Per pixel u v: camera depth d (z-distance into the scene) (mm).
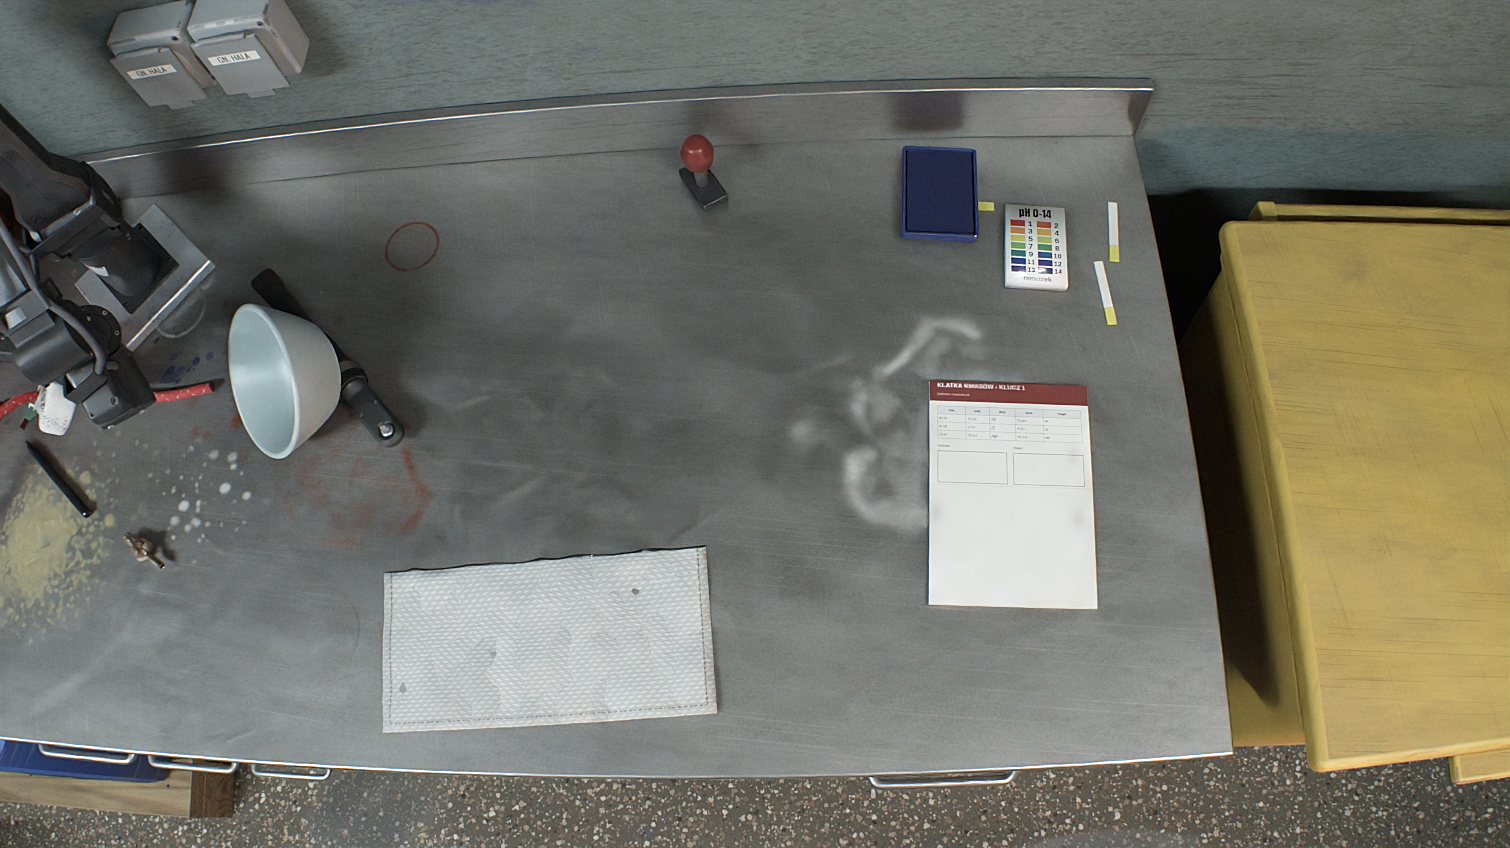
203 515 937
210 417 975
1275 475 856
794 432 927
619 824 1636
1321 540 825
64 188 862
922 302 965
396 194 1055
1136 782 1599
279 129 1002
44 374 746
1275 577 881
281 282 1004
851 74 962
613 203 1029
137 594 912
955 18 884
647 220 1019
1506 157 1033
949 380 935
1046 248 964
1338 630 796
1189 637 835
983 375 934
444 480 933
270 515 933
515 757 839
